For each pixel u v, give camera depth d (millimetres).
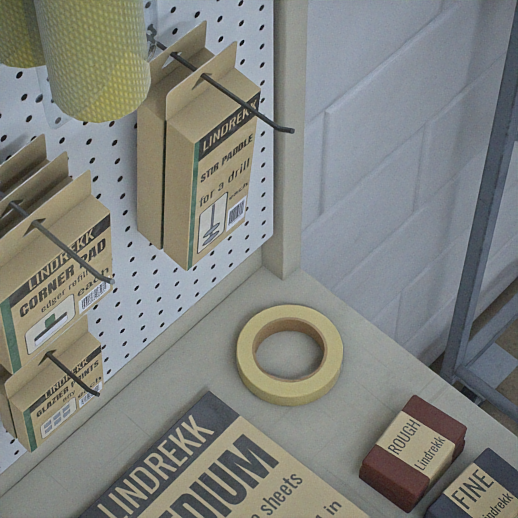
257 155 1370
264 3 1201
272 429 1485
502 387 2474
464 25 1668
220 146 1090
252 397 1506
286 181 1431
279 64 1283
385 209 1842
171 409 1499
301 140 1399
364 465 1411
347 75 1505
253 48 1234
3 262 981
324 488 1426
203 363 1530
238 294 1579
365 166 1698
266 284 1586
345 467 1459
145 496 1424
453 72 1732
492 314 2558
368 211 1799
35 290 1002
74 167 1129
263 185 1422
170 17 1102
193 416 1474
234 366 1528
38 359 1174
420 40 1595
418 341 2340
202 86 1063
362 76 1536
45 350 1173
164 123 1064
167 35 1115
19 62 876
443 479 1449
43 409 1212
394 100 1643
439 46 1648
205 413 1476
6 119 1017
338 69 1479
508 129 1752
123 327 1374
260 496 1422
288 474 1436
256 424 1488
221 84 1075
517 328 2541
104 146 1145
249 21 1200
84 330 1211
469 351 2341
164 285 1387
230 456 1448
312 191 1624
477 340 2353
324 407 1498
